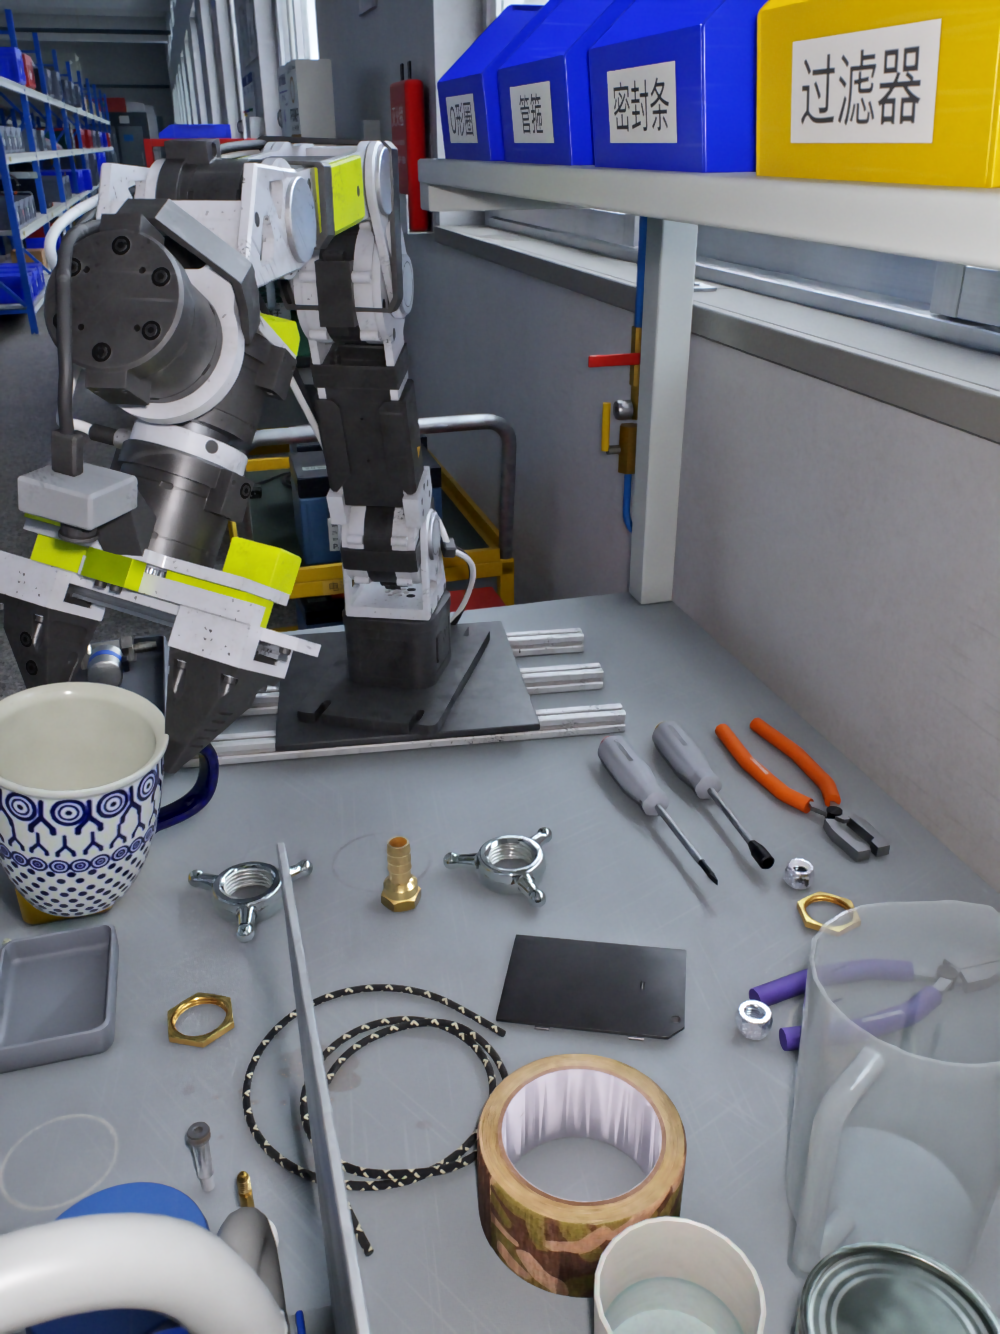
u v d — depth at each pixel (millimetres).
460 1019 656
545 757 935
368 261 743
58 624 551
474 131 852
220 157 550
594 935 725
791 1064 623
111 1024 635
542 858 772
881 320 1057
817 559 1039
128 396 455
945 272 971
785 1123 586
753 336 1073
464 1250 520
